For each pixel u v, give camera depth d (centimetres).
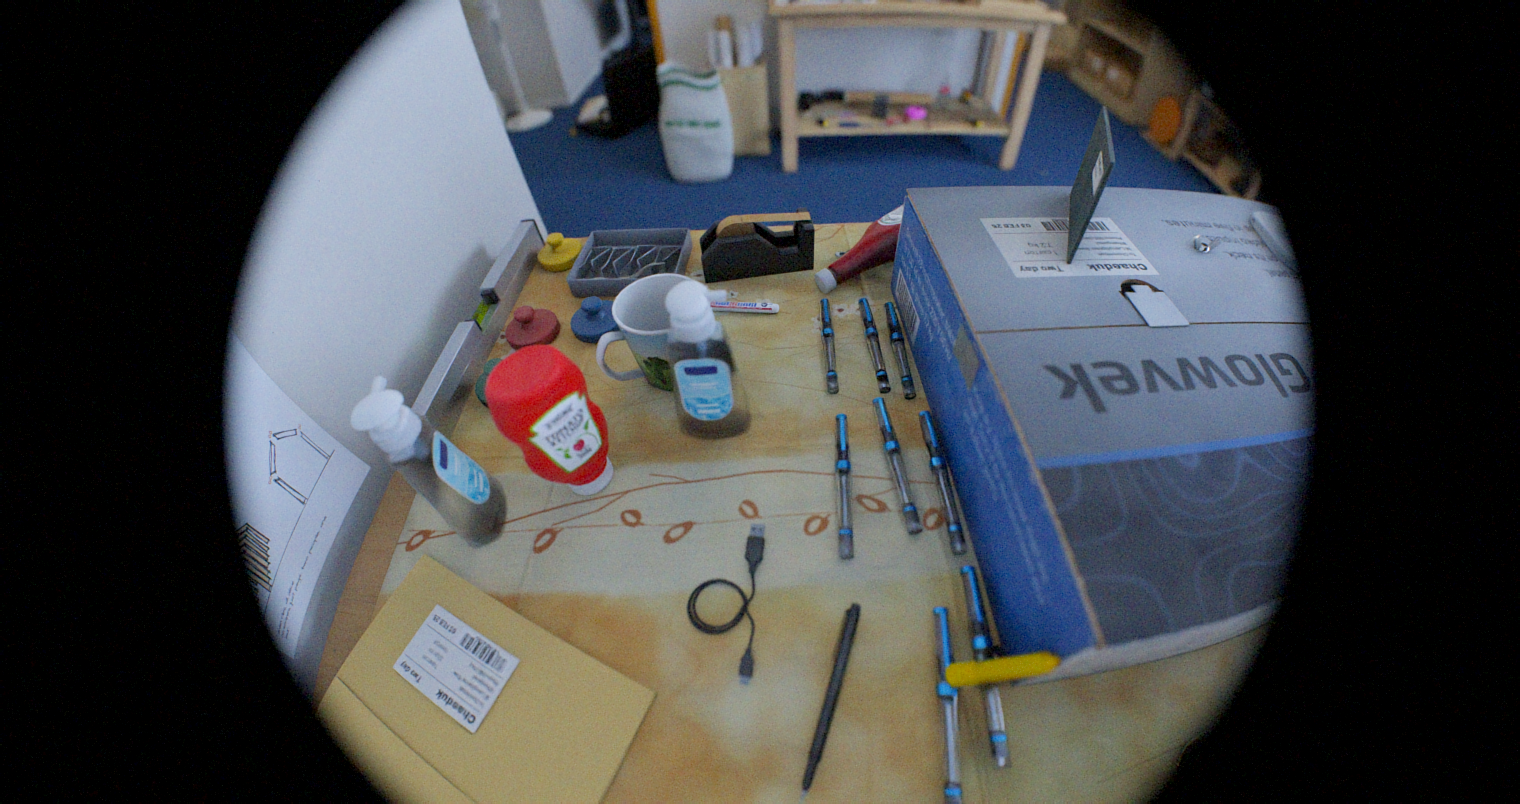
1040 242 44.1
